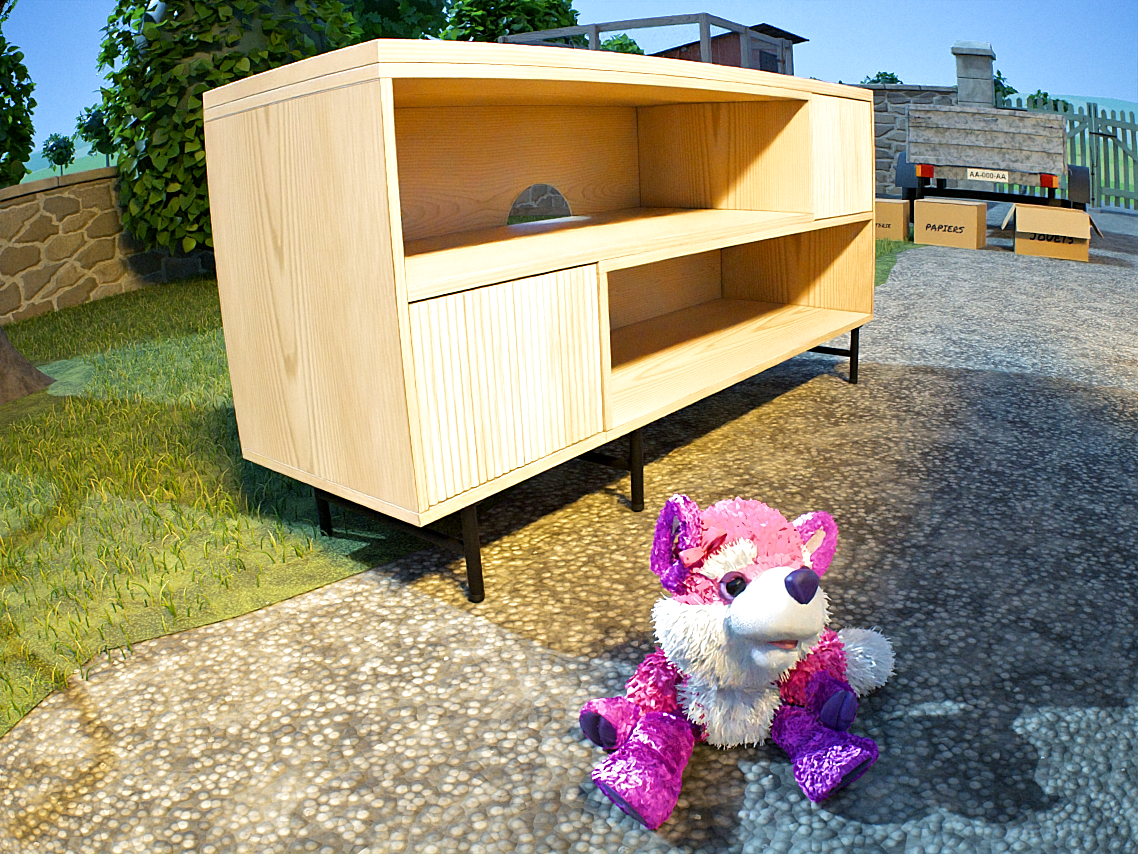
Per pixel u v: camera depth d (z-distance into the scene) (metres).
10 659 0.893
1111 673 0.788
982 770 0.688
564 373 1.100
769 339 1.676
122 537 1.251
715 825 0.669
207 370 2.327
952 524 1.182
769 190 1.617
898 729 0.765
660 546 0.737
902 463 1.420
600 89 1.191
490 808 0.703
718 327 1.799
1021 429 1.550
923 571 1.059
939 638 0.908
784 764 0.736
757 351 1.586
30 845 0.583
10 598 1.047
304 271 0.970
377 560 1.168
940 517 1.208
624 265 1.158
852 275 1.894
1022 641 0.879
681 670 0.706
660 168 1.760
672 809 0.670
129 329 3.095
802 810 0.676
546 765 0.758
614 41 10.009
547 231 1.377
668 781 0.662
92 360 2.607
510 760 0.766
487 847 0.657
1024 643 0.874
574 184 1.647
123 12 3.348
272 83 0.925
